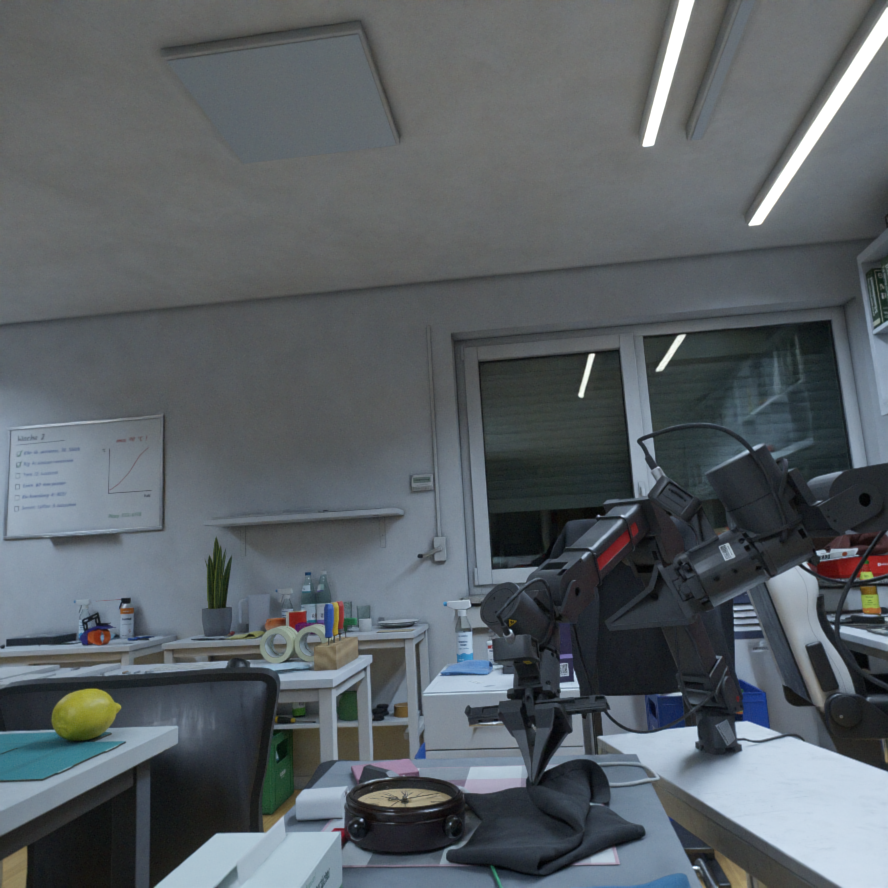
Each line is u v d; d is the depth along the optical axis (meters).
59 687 1.300
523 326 3.932
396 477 3.884
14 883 2.724
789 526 0.664
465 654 2.433
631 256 3.839
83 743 1.085
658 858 0.696
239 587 3.893
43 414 4.191
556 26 2.135
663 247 3.748
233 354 4.107
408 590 3.783
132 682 1.292
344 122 2.480
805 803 0.939
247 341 4.110
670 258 3.891
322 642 2.471
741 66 2.361
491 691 1.975
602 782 0.879
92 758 1.003
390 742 3.675
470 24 2.108
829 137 2.809
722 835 0.923
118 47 2.119
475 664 2.326
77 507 4.070
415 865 0.709
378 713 3.476
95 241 3.323
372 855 0.739
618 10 2.086
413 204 3.148
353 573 3.831
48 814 0.914
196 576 3.931
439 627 3.734
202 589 3.916
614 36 2.190
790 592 2.507
